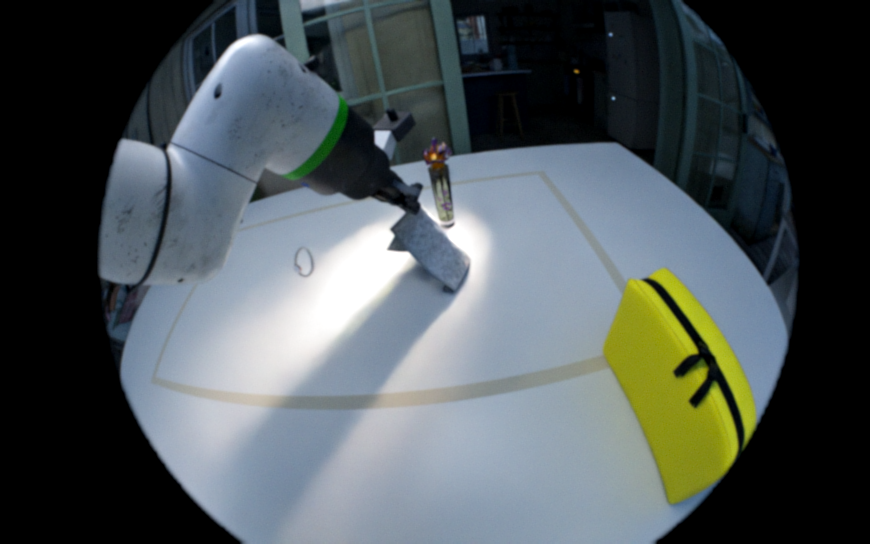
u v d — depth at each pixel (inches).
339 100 9.82
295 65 7.57
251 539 6.66
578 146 39.47
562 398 13.63
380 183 13.60
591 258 21.26
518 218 26.60
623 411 12.19
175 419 12.88
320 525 9.15
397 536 8.98
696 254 19.46
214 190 6.69
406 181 36.24
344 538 8.68
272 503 9.72
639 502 7.97
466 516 9.69
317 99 8.64
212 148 6.21
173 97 38.01
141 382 14.88
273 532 8.01
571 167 33.92
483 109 148.04
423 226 19.57
